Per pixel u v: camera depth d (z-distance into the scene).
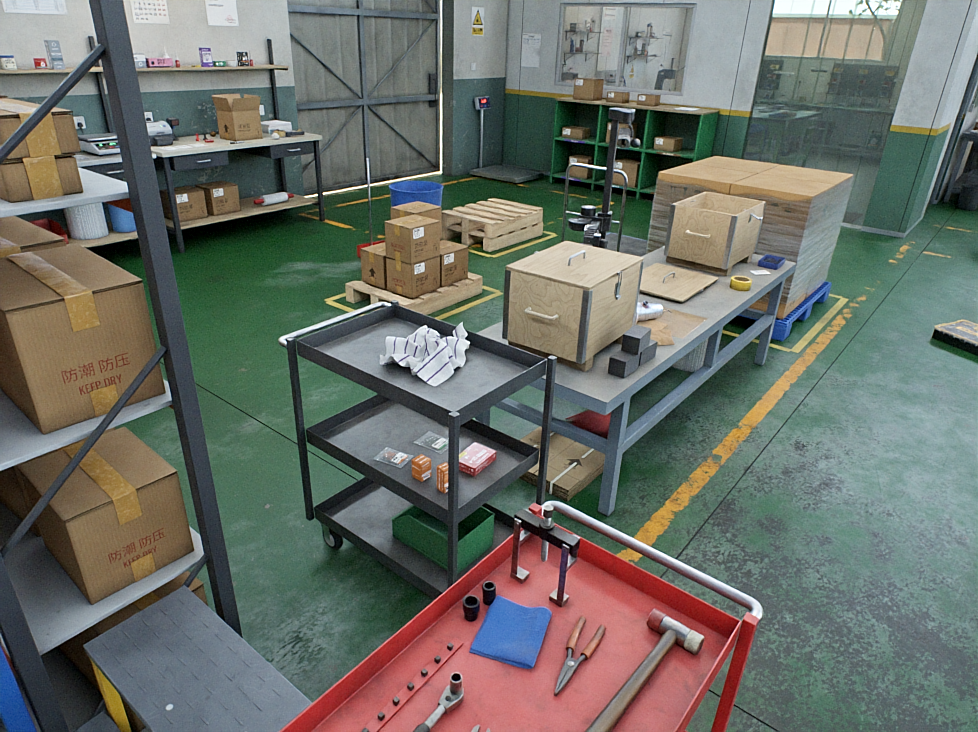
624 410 2.482
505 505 2.743
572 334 2.452
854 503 2.830
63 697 1.752
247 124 5.841
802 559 2.512
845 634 2.199
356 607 2.235
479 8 8.327
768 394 3.681
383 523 2.431
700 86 7.545
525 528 1.232
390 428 2.388
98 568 1.455
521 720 1.027
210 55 5.677
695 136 7.765
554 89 8.710
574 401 2.413
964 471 3.070
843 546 2.585
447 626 1.185
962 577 2.454
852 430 3.365
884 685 2.028
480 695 1.064
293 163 6.931
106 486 1.466
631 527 2.645
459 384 1.998
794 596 2.343
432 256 4.485
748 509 2.770
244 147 5.714
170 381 1.389
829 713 1.938
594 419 3.302
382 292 4.544
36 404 1.255
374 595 2.285
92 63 1.092
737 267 3.756
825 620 2.250
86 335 1.282
